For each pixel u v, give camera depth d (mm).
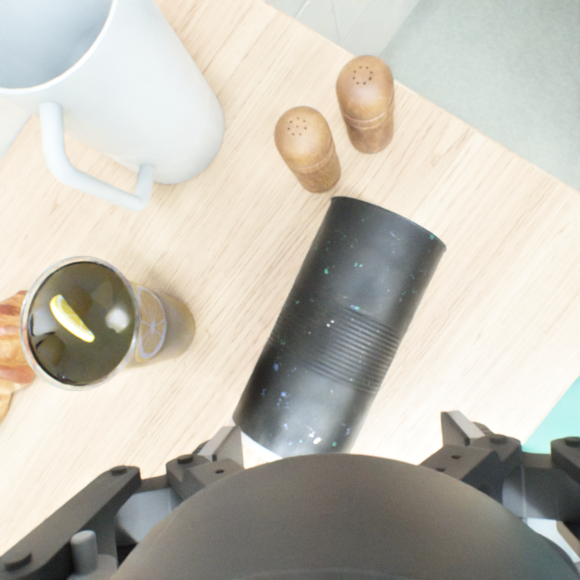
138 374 490
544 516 131
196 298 483
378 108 371
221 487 63
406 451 429
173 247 493
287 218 470
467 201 435
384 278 350
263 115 484
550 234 418
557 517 129
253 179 480
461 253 432
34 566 94
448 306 431
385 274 350
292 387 354
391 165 452
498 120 1151
